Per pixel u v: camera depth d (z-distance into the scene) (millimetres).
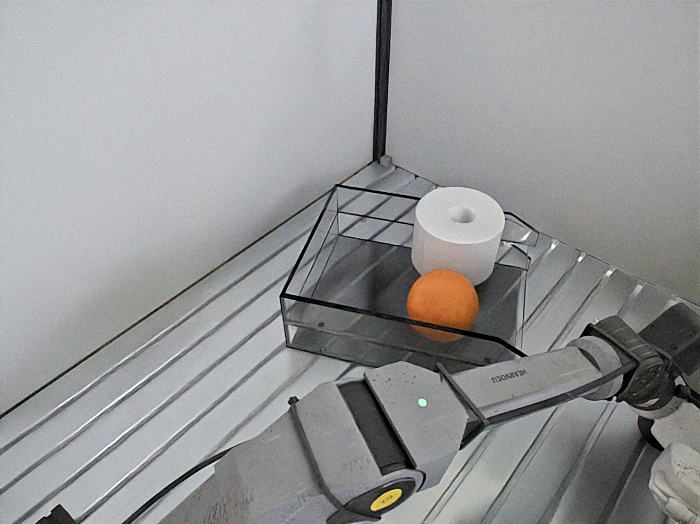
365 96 1047
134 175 727
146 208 767
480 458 691
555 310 868
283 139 922
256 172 908
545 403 397
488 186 1026
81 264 727
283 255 962
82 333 782
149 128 712
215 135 803
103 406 747
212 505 357
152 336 834
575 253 963
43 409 744
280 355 807
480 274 805
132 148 706
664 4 684
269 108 863
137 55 653
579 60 790
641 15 707
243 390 764
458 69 932
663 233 848
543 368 447
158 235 807
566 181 911
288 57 844
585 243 952
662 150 781
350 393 389
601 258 947
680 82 719
